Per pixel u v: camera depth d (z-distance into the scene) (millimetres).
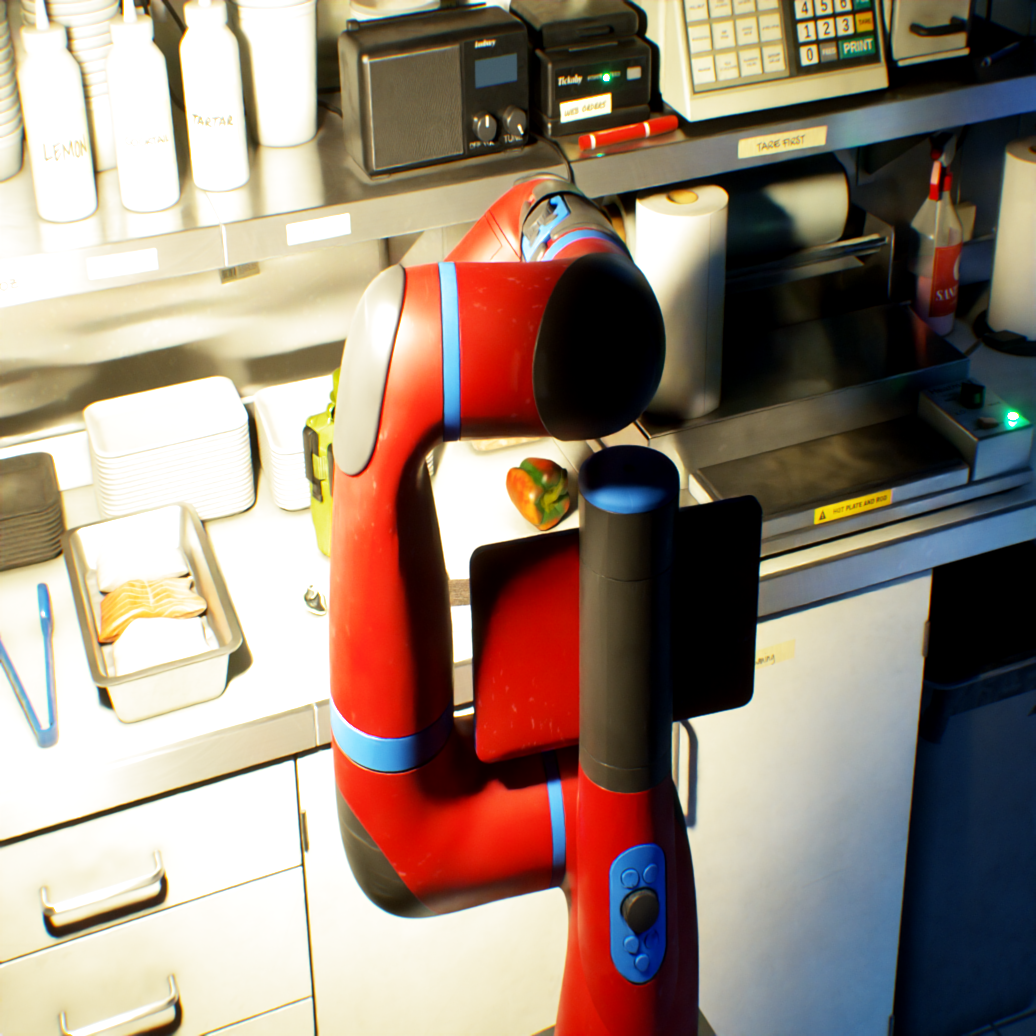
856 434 2188
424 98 1859
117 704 1807
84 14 1841
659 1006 1366
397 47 1832
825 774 2212
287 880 1932
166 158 1805
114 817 1811
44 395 2216
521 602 1258
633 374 1104
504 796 1343
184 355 2270
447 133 1887
